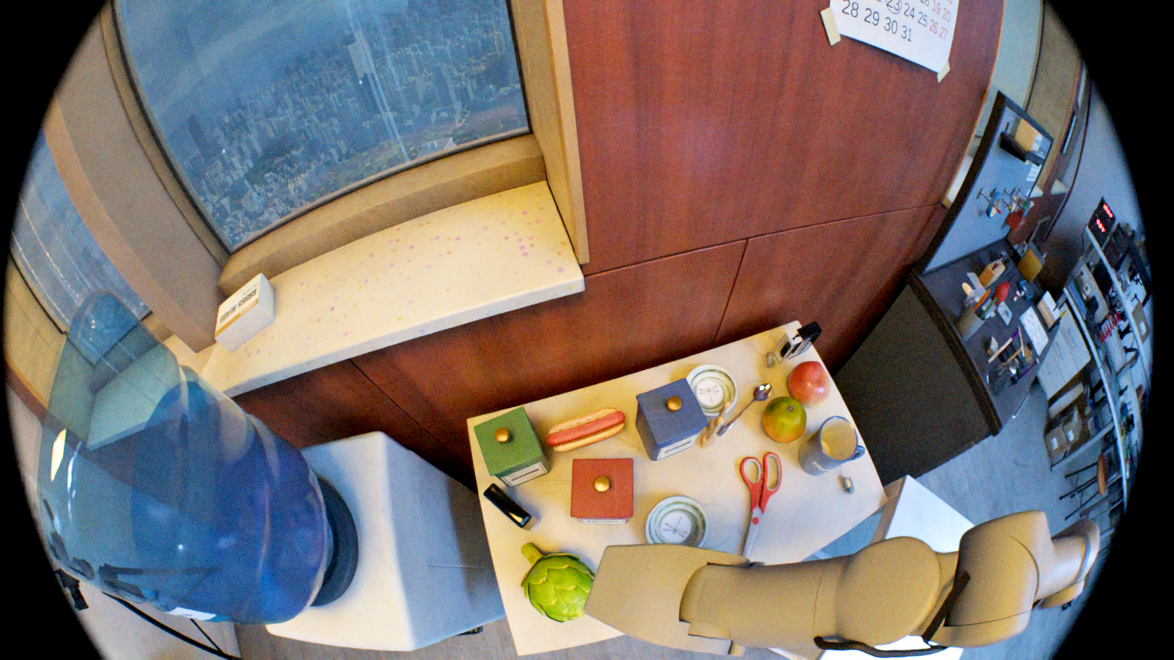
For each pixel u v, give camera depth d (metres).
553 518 0.550
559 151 0.379
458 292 0.460
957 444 0.584
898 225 0.580
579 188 0.375
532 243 0.496
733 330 0.718
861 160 0.419
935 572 0.096
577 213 0.401
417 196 0.529
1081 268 0.614
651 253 0.485
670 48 0.269
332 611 0.344
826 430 0.533
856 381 1.020
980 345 0.556
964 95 0.304
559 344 0.594
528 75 0.434
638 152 0.358
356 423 0.631
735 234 0.495
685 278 0.545
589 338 0.603
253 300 0.436
